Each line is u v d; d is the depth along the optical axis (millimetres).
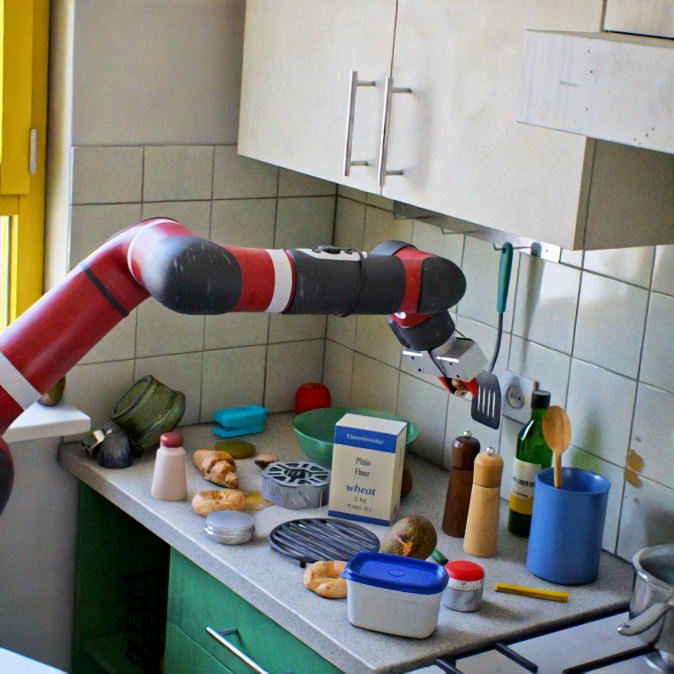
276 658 2235
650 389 2345
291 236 2951
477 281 2661
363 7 2355
